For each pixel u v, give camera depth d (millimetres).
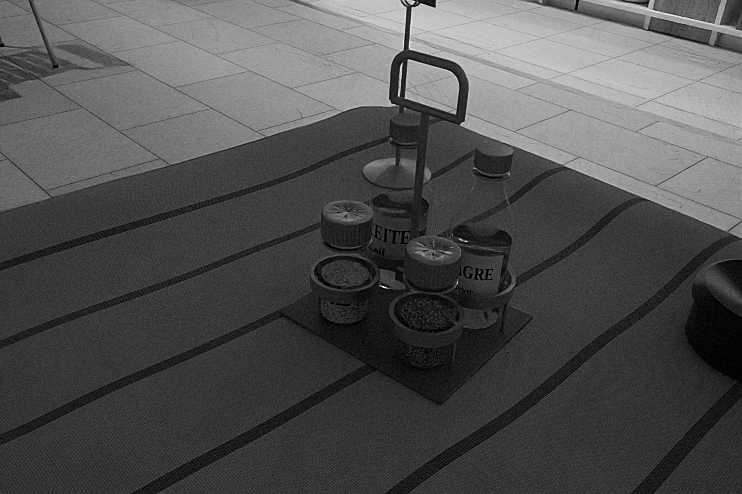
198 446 430
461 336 527
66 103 2893
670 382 498
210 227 648
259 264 601
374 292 519
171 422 446
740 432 459
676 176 2554
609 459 436
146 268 589
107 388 469
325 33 3935
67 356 493
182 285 571
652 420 466
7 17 3930
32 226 611
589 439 449
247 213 673
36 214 627
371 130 830
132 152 2527
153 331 521
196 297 558
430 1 645
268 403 464
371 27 4081
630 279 606
